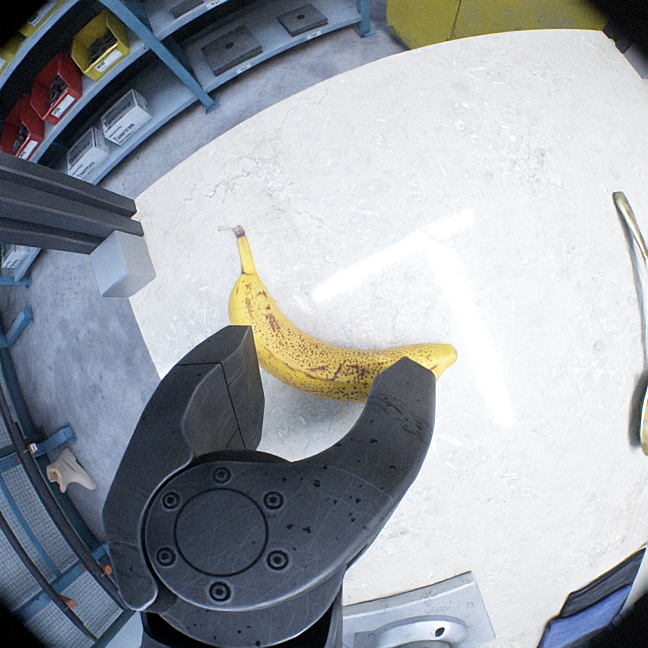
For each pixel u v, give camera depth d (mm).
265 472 77
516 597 193
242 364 130
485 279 187
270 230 208
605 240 166
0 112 553
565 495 182
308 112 198
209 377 109
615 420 171
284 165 204
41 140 623
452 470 199
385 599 211
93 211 168
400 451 83
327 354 182
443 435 198
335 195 199
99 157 926
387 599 210
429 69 179
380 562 213
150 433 84
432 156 186
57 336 1209
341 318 205
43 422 1298
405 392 107
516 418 189
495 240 184
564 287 176
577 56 146
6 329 1329
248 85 965
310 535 63
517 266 182
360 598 219
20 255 1047
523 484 189
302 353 180
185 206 218
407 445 85
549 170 171
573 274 174
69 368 1204
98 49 534
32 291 1240
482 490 195
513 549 192
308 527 64
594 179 163
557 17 231
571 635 158
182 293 223
